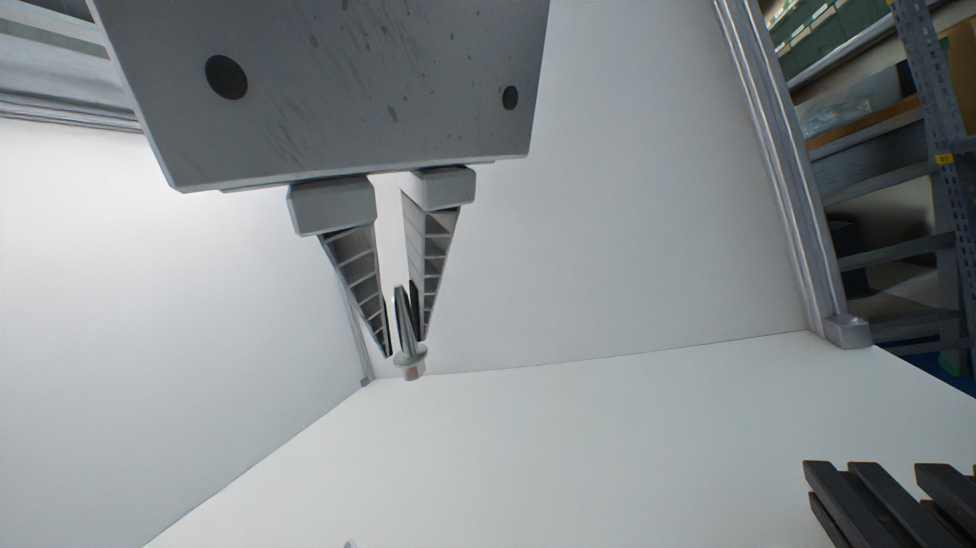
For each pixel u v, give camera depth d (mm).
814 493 148
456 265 645
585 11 386
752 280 320
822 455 175
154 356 546
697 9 307
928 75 523
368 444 526
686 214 354
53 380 422
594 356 472
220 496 548
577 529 217
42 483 384
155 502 490
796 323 298
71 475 412
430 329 747
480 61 63
